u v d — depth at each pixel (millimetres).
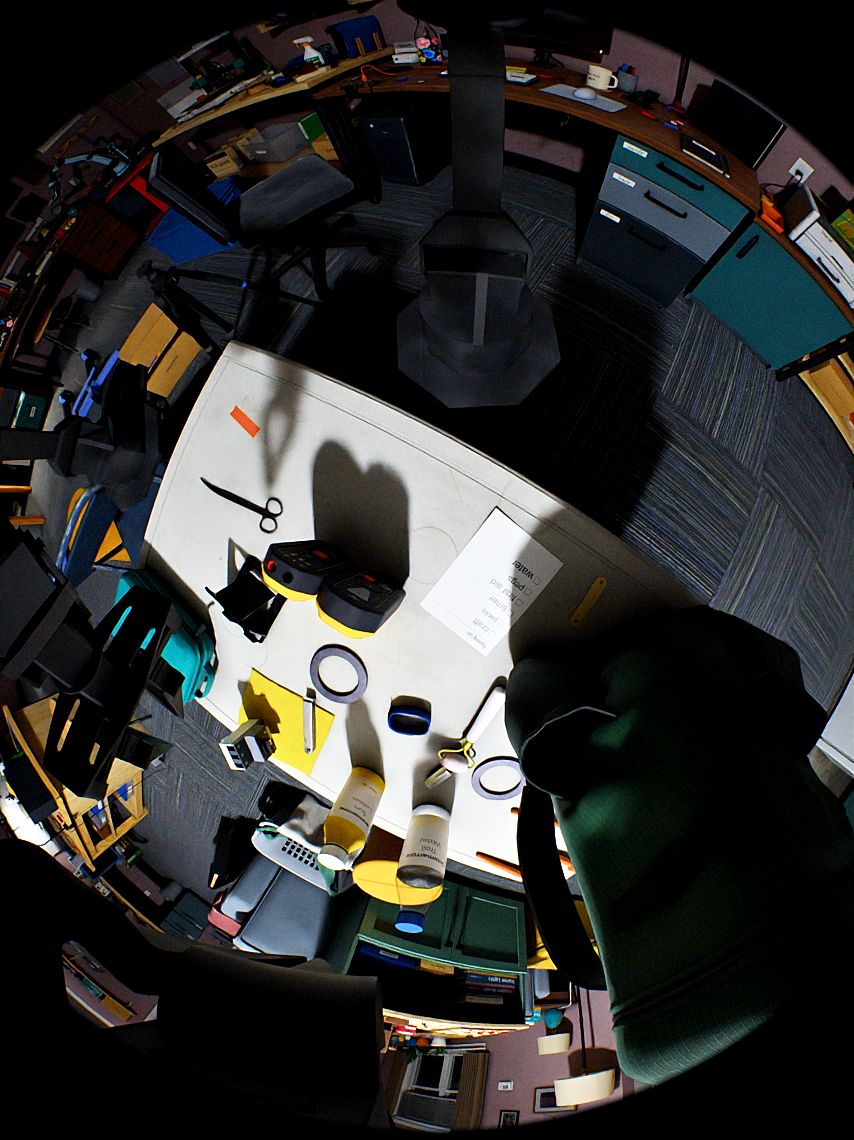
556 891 217
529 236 945
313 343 1123
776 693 229
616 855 155
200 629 421
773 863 58
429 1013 556
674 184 327
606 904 130
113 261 1093
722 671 186
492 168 133
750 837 84
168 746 199
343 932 861
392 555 405
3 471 1384
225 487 430
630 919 105
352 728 440
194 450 434
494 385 358
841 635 866
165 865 1890
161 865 1919
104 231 799
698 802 126
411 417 387
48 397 1427
